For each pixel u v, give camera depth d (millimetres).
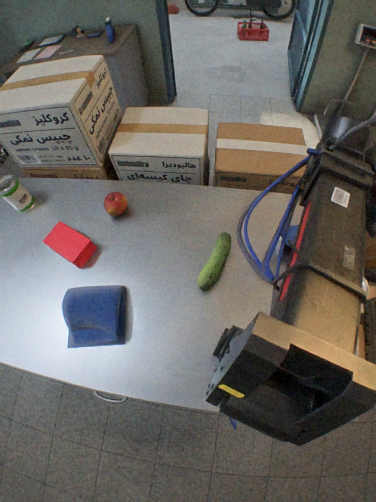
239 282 598
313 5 1368
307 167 283
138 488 1045
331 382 156
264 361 128
